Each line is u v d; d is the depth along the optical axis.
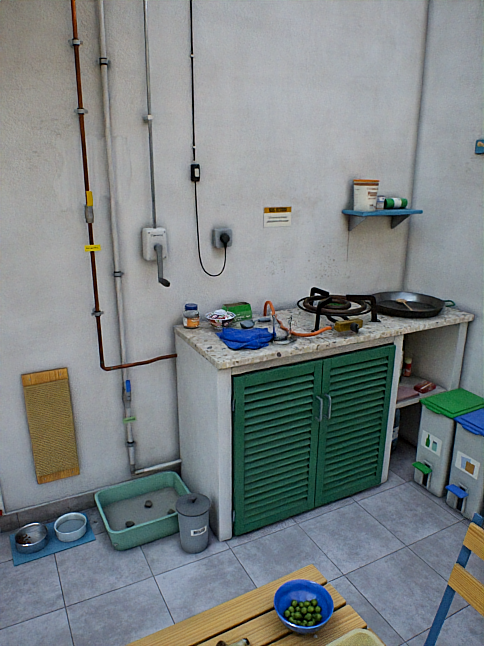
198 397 2.049
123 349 2.107
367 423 2.261
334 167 2.383
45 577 1.870
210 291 2.260
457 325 2.414
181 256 2.148
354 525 2.165
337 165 2.388
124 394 2.162
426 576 1.881
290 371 1.955
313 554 1.999
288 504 2.172
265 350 1.902
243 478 1.997
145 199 2.007
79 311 2.008
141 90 1.882
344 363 2.079
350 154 2.405
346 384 2.122
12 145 1.733
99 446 2.216
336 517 2.217
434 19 2.360
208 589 1.827
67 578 1.868
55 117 1.771
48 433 2.061
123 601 1.770
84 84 1.784
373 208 2.388
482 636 1.623
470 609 1.730
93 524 2.164
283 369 1.936
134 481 2.275
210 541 2.071
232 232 2.229
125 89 1.854
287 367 1.946
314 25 2.132
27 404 1.986
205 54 1.954
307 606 0.886
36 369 1.992
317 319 2.108
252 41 2.026
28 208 1.814
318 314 2.104
